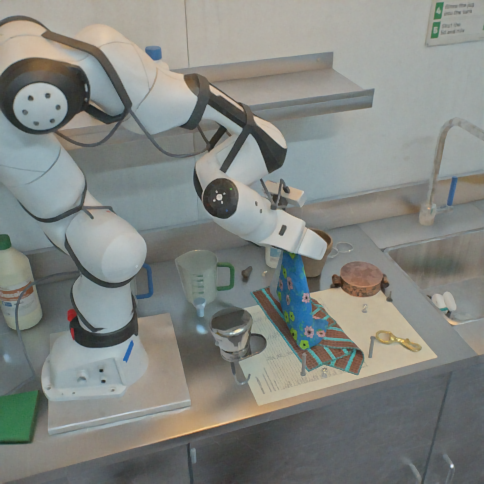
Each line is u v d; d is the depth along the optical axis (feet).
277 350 4.264
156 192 4.928
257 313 4.613
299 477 4.385
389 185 5.666
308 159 5.221
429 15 4.837
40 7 3.924
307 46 4.653
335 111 4.210
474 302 5.595
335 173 5.393
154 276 5.048
